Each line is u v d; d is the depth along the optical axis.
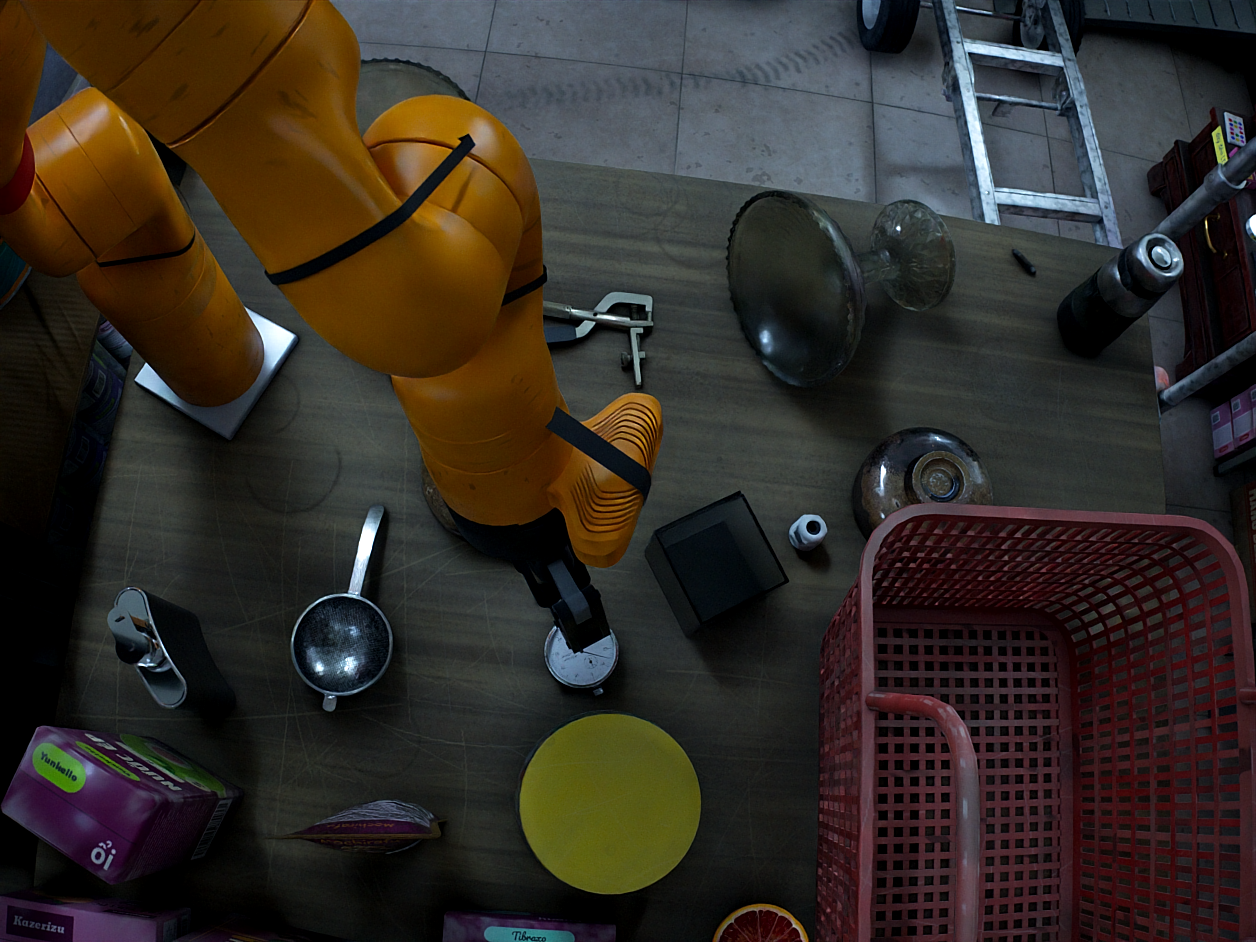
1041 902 0.736
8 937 0.606
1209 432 1.978
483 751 0.749
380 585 0.781
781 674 0.783
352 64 0.285
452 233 0.314
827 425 0.848
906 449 0.791
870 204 0.918
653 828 0.599
